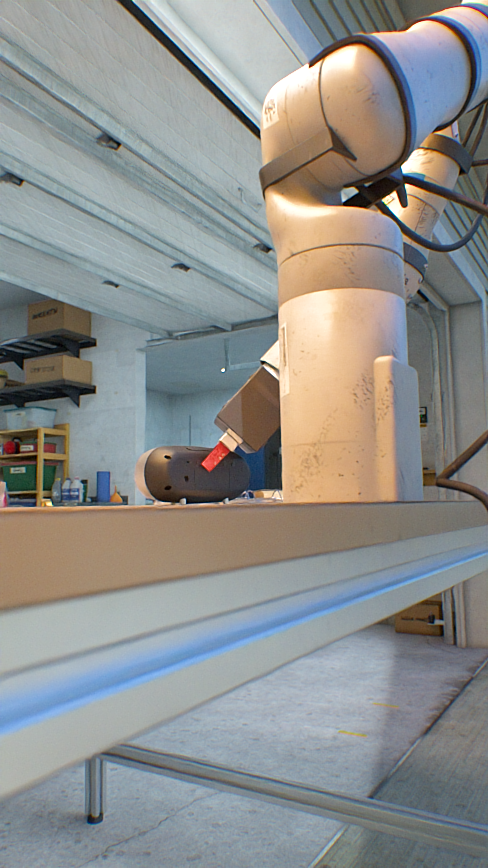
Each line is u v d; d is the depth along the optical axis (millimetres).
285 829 1771
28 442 6213
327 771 2149
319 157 450
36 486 6209
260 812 1871
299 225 449
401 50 459
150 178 2717
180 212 3045
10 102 2124
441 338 4134
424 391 4676
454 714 2700
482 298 4052
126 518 176
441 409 4150
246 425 700
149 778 2116
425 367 4688
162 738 2477
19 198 2886
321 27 2049
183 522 198
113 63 1938
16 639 155
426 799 1936
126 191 2833
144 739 2469
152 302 4413
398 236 455
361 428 420
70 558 158
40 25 1796
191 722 2653
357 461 417
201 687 216
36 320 6258
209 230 3142
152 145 2442
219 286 4094
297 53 1802
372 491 416
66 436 6406
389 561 383
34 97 2170
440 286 3777
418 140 476
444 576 485
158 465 675
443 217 3414
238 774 1601
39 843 1719
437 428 4169
